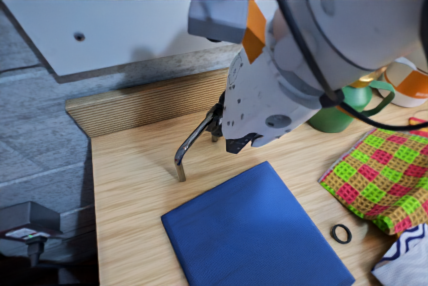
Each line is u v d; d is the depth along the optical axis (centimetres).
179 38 24.8
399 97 38.5
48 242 68.1
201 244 26.3
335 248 27.2
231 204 28.9
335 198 30.5
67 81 27.0
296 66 12.3
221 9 13.3
